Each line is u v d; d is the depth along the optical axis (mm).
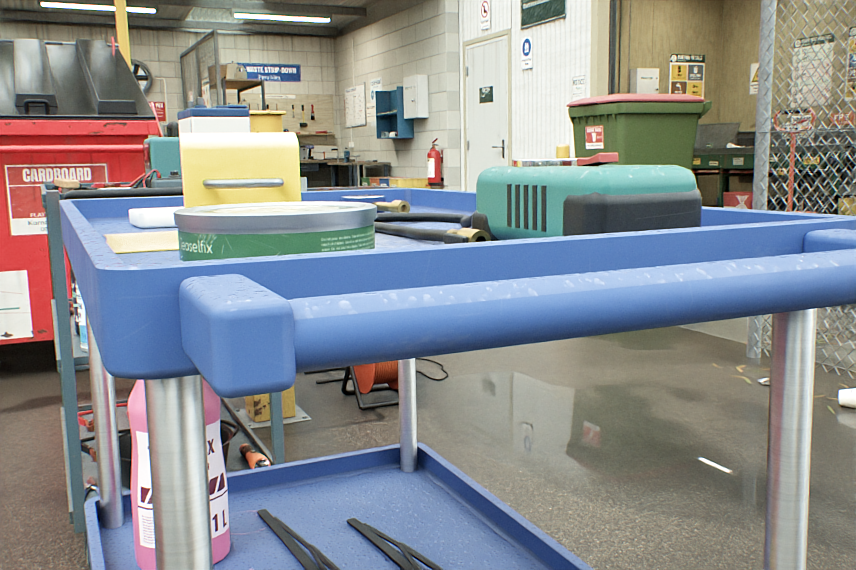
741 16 11623
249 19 11397
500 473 2513
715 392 3312
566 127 7330
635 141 5490
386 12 10597
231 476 1113
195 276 364
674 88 11734
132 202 1019
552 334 355
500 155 8403
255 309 296
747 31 11546
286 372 303
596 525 2155
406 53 9931
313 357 311
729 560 1965
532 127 7854
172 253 663
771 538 573
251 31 11592
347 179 12210
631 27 11320
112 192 1719
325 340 309
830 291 415
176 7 10544
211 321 293
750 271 396
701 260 479
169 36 11207
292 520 1038
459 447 2742
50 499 2400
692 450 2679
